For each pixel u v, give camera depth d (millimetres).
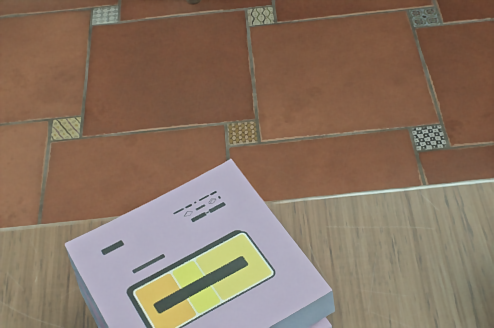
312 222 415
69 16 1745
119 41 1680
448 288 384
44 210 1406
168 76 1600
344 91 1535
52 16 1749
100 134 1513
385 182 1387
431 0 1685
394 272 392
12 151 1503
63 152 1490
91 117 1543
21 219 1398
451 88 1518
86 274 325
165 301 313
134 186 1425
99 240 335
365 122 1480
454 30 1621
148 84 1590
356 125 1477
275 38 1647
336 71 1572
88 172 1454
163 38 1675
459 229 405
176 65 1619
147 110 1544
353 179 1397
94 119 1539
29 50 1683
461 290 383
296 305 307
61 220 1389
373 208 418
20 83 1620
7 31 1729
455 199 417
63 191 1430
